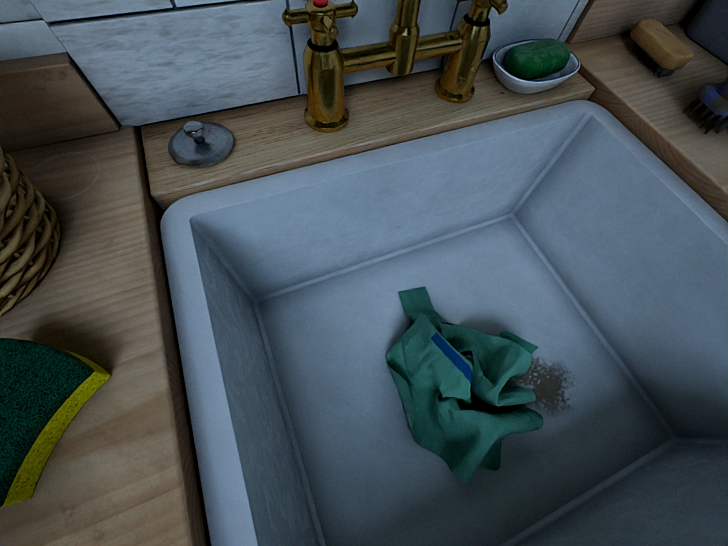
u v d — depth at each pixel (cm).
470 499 41.8
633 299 46.5
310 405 45.6
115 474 20.2
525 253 60.1
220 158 33.5
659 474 40.9
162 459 20.7
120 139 33.0
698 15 49.1
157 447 21.0
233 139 35.2
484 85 43.2
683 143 39.0
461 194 49.5
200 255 31.1
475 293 55.5
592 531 35.9
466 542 39.8
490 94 42.4
